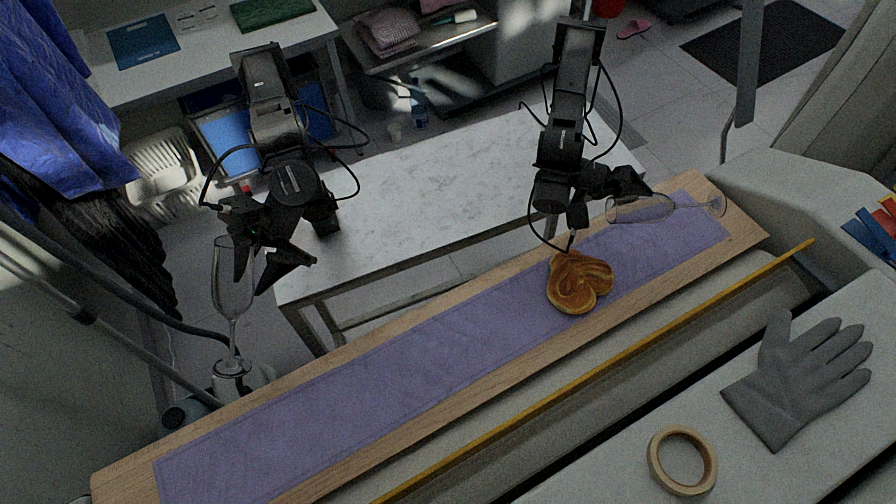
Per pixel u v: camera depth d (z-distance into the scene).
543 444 0.937
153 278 1.788
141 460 0.935
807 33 3.115
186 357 2.099
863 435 0.811
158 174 2.650
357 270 1.147
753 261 1.139
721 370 0.879
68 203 1.413
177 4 2.235
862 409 0.833
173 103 2.547
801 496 0.767
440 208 1.236
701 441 0.793
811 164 1.188
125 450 1.551
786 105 2.787
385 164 1.323
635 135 2.692
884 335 0.902
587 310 1.049
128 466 0.930
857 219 1.041
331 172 1.315
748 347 1.000
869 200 1.067
